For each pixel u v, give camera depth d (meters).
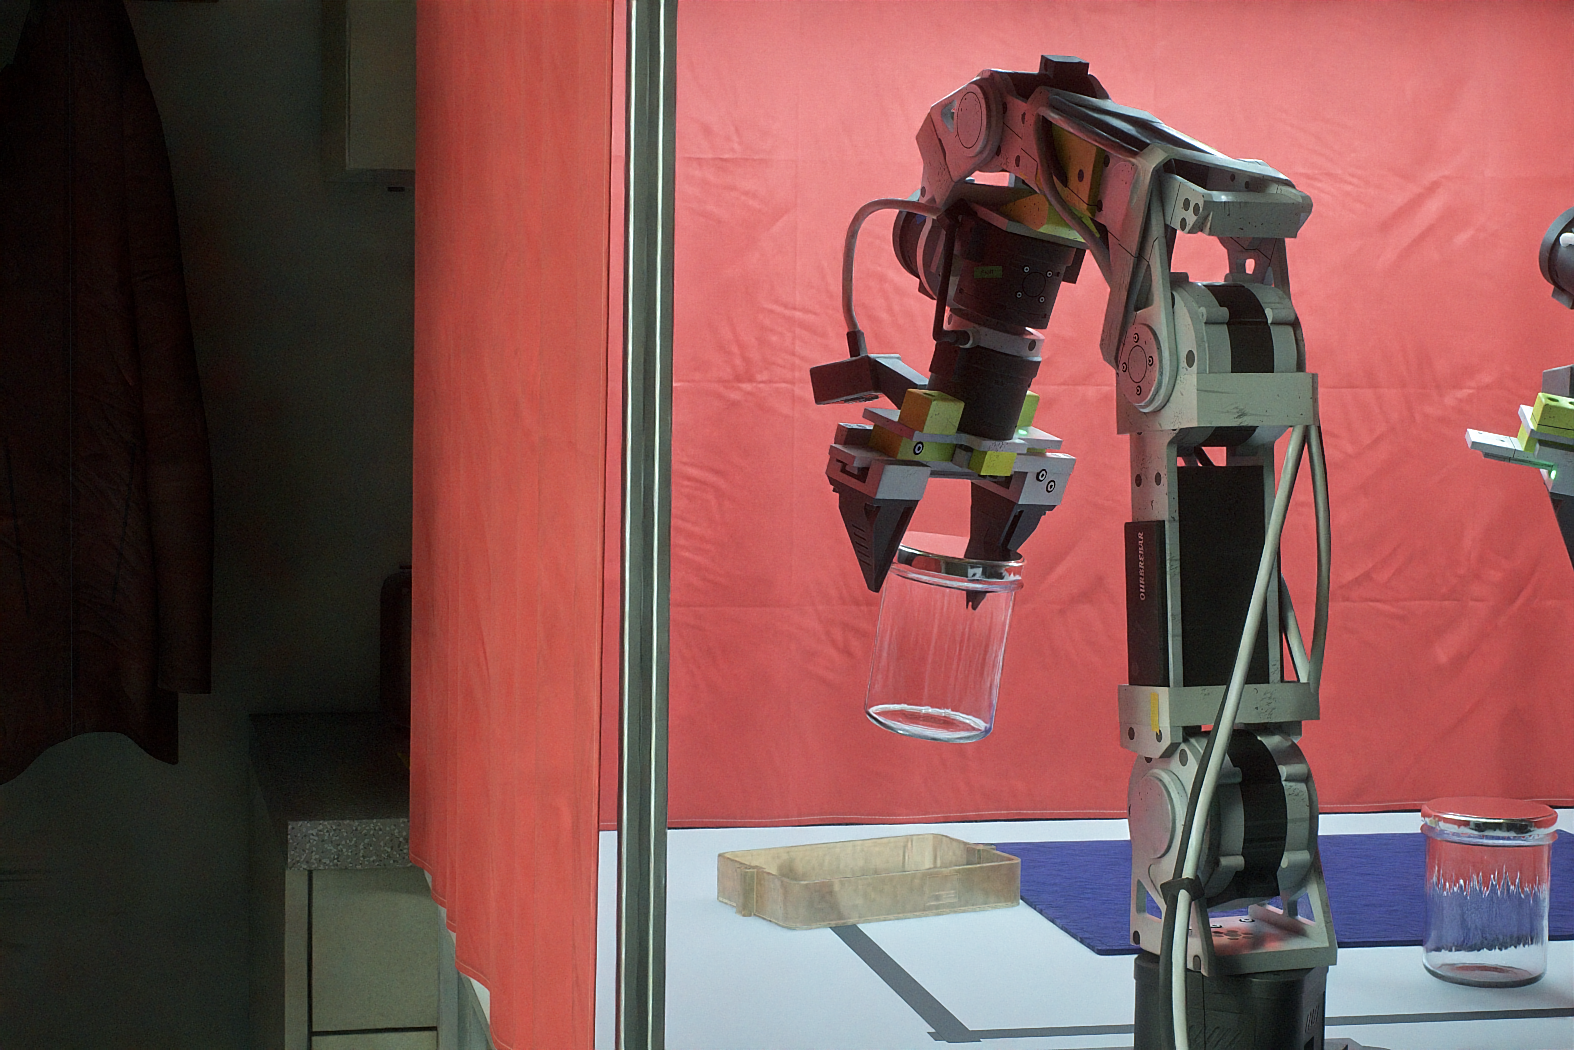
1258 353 1.453
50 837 2.886
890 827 2.378
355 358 2.918
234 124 2.873
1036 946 1.951
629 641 1.292
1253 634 1.441
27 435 2.635
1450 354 2.473
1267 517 1.490
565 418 1.424
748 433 2.347
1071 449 2.409
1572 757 2.526
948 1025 1.735
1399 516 2.473
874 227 2.358
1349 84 2.431
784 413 2.351
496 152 1.673
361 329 2.917
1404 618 2.484
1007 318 1.667
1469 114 2.456
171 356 2.655
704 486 2.347
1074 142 1.542
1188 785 1.454
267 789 2.612
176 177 2.864
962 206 1.681
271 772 2.570
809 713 2.379
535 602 1.526
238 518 2.904
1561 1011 1.793
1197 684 1.473
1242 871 1.452
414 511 2.198
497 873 1.663
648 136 1.280
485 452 1.800
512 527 1.631
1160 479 1.474
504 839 1.650
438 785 2.053
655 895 1.303
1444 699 2.498
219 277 2.881
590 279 1.307
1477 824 1.834
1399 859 2.253
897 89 2.352
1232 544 1.483
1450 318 2.470
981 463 1.685
